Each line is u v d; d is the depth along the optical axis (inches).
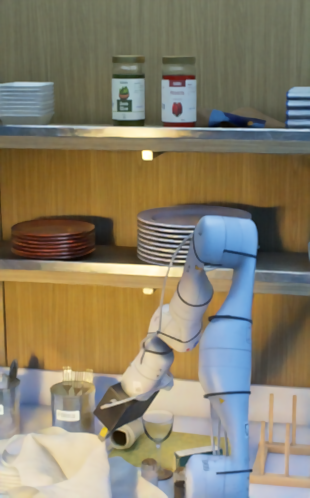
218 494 66.51
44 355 110.19
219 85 99.69
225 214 99.14
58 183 105.53
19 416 102.87
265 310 103.70
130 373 83.25
